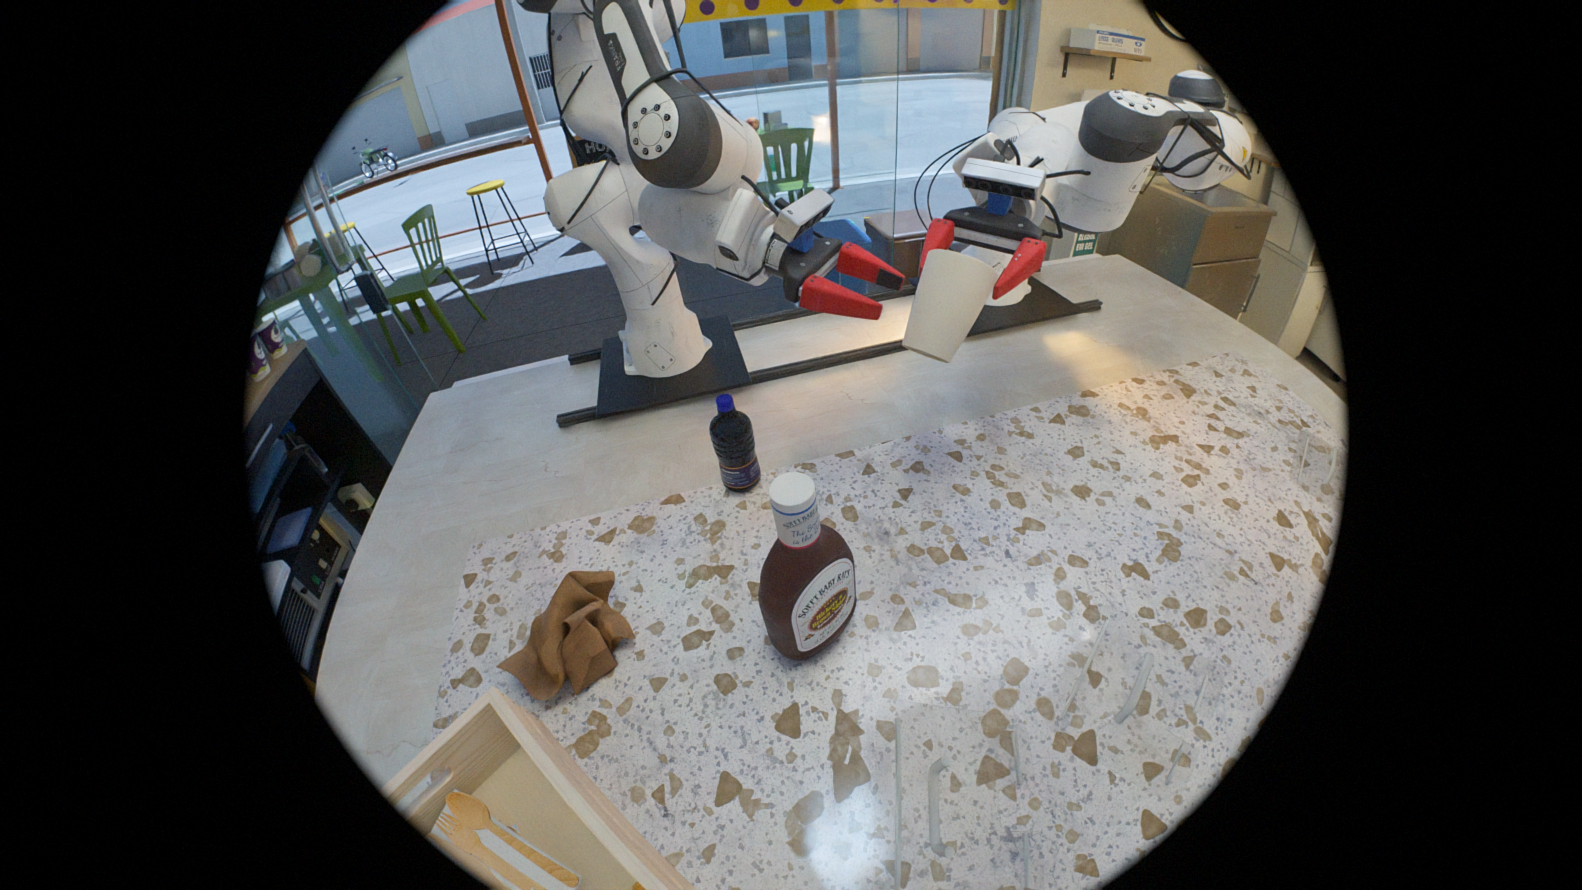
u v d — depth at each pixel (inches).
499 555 26.35
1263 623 19.20
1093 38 48.48
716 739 18.57
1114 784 15.70
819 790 16.91
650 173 18.57
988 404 33.04
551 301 130.11
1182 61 55.59
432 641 22.41
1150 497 25.68
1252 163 68.41
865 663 20.52
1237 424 29.32
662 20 19.53
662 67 17.40
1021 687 19.03
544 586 24.63
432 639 22.49
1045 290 43.07
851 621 22.04
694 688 20.22
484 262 164.43
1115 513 25.15
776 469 29.86
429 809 14.96
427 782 17.10
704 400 36.03
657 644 21.87
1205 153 19.58
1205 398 31.57
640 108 17.47
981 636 20.92
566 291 134.37
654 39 17.77
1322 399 30.36
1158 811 14.51
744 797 16.88
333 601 59.84
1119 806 15.06
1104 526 24.60
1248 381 32.60
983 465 28.72
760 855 15.36
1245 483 25.57
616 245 30.26
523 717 16.69
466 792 16.41
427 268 103.42
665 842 15.79
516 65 138.50
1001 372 35.73
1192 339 37.37
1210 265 59.86
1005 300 41.10
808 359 37.69
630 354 36.60
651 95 17.26
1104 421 30.71
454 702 19.96
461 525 28.33
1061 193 22.58
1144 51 54.38
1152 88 58.14
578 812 13.45
